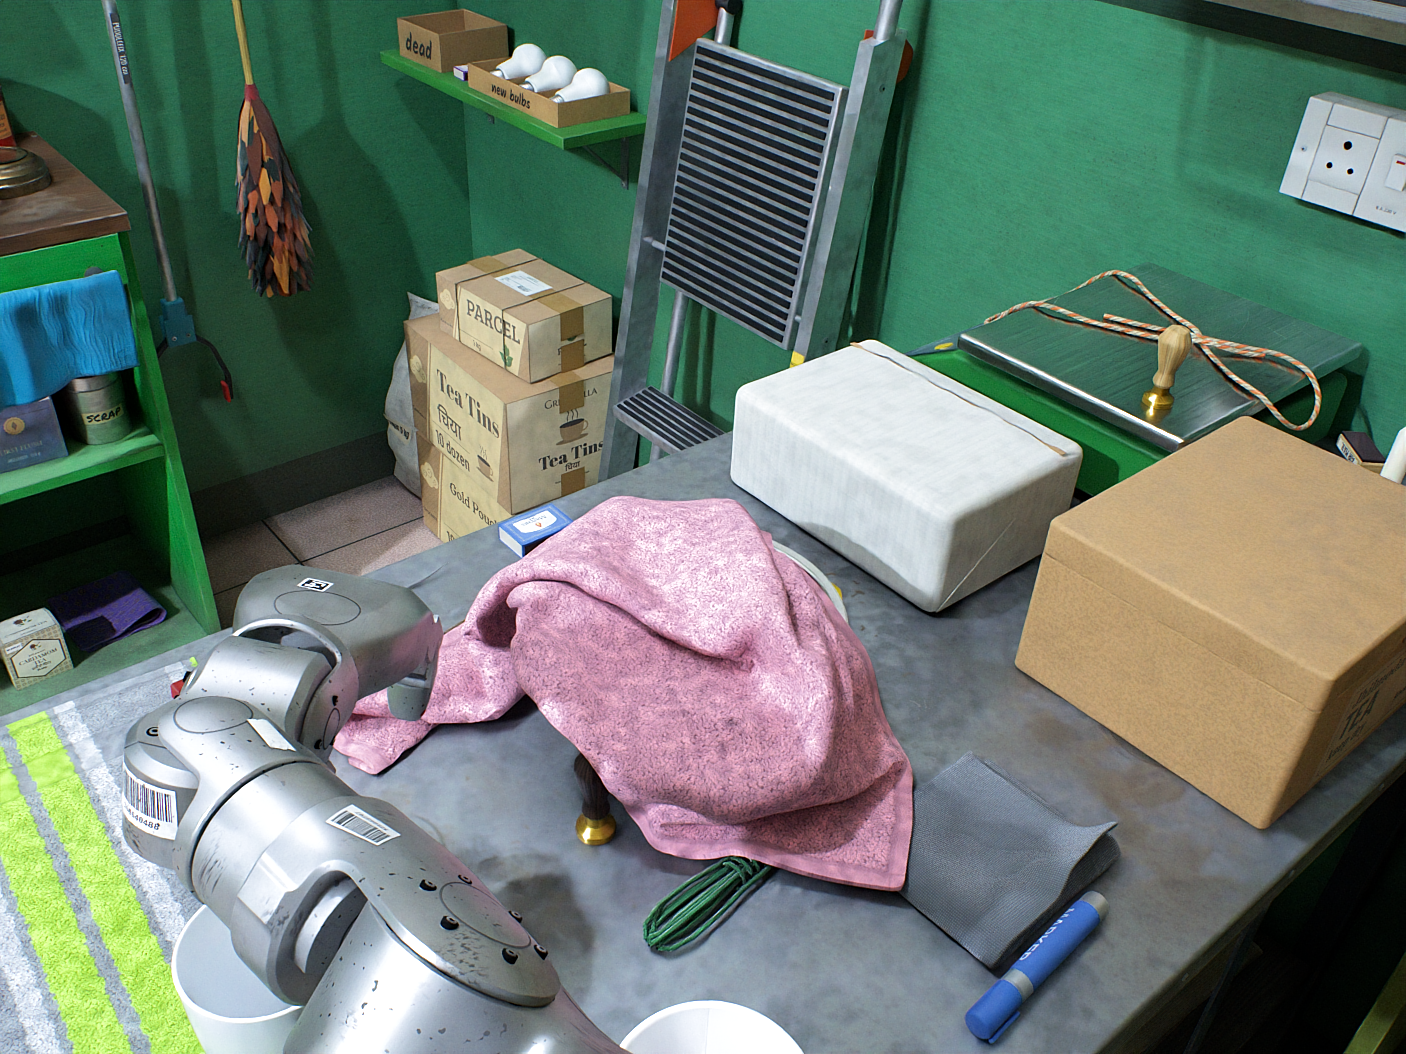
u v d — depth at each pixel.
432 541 2.373
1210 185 1.204
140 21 1.848
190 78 1.932
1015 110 1.347
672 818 0.723
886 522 0.930
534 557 0.796
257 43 1.972
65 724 0.798
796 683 0.730
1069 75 1.281
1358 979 1.389
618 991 0.660
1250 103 1.146
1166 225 1.254
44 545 2.143
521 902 0.704
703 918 0.697
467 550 0.979
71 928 0.672
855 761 0.749
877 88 1.385
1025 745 0.827
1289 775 0.744
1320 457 0.902
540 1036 0.338
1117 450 1.018
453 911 0.353
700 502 0.899
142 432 1.822
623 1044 0.566
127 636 2.003
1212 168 1.196
